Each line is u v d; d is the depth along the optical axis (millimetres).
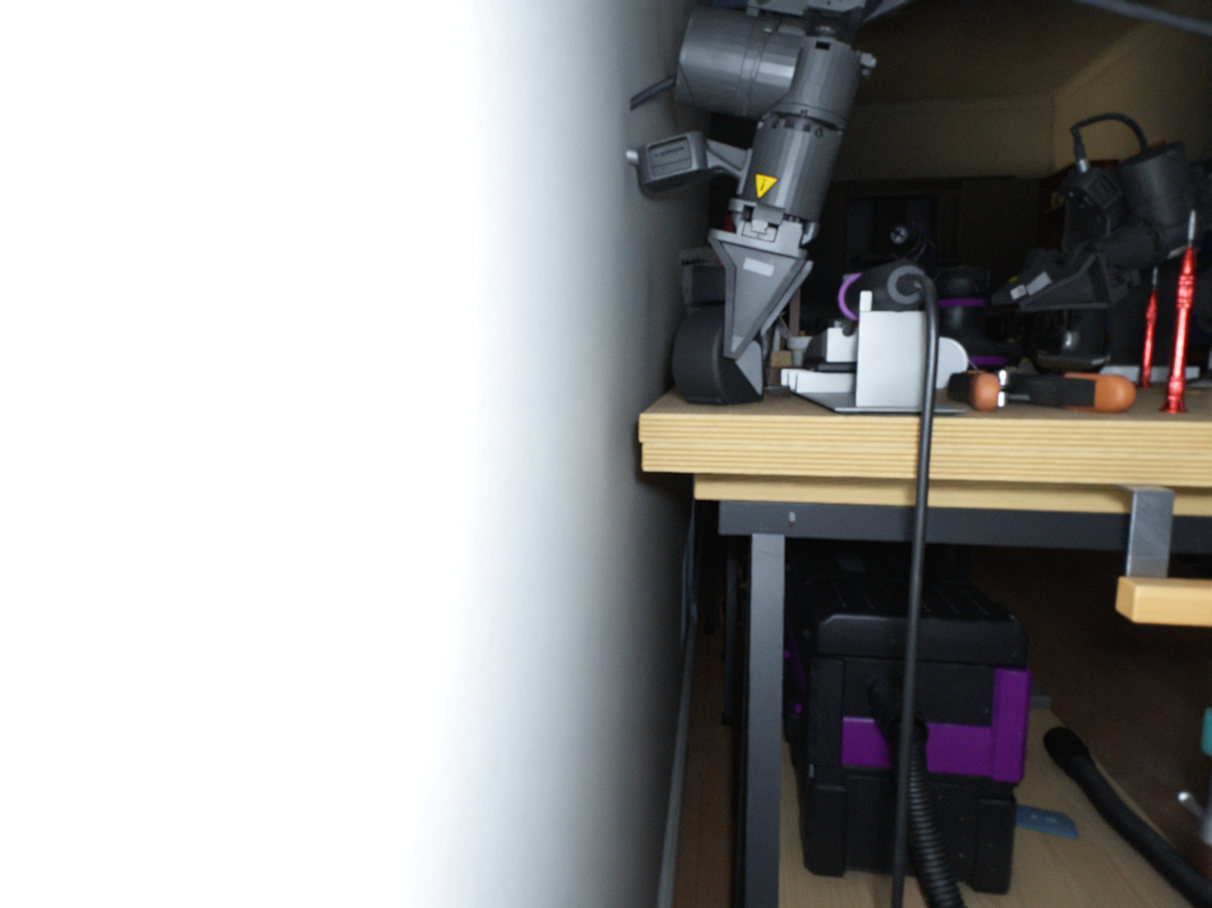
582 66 368
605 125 443
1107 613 2648
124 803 91
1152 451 431
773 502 617
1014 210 6253
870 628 837
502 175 240
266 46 115
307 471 130
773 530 619
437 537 191
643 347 690
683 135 514
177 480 99
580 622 398
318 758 136
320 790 137
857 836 869
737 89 499
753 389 559
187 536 101
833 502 605
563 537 349
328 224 135
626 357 567
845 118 497
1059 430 437
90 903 86
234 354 110
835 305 7187
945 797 848
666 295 961
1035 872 889
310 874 134
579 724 402
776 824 596
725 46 487
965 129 6831
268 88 116
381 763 162
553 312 317
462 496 209
